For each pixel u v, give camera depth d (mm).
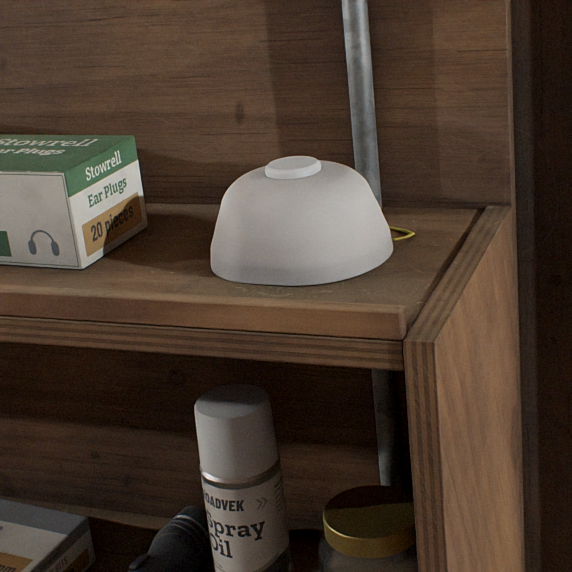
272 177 704
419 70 764
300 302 612
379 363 603
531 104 761
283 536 813
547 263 800
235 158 841
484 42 740
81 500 1036
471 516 693
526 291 814
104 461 1007
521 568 887
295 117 810
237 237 693
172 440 969
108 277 733
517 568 869
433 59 757
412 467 619
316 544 944
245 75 812
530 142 771
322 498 934
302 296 668
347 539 753
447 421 619
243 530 792
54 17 851
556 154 768
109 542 979
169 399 952
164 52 828
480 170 775
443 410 609
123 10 827
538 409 848
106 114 867
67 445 1016
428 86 766
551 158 770
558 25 735
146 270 738
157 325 649
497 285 740
